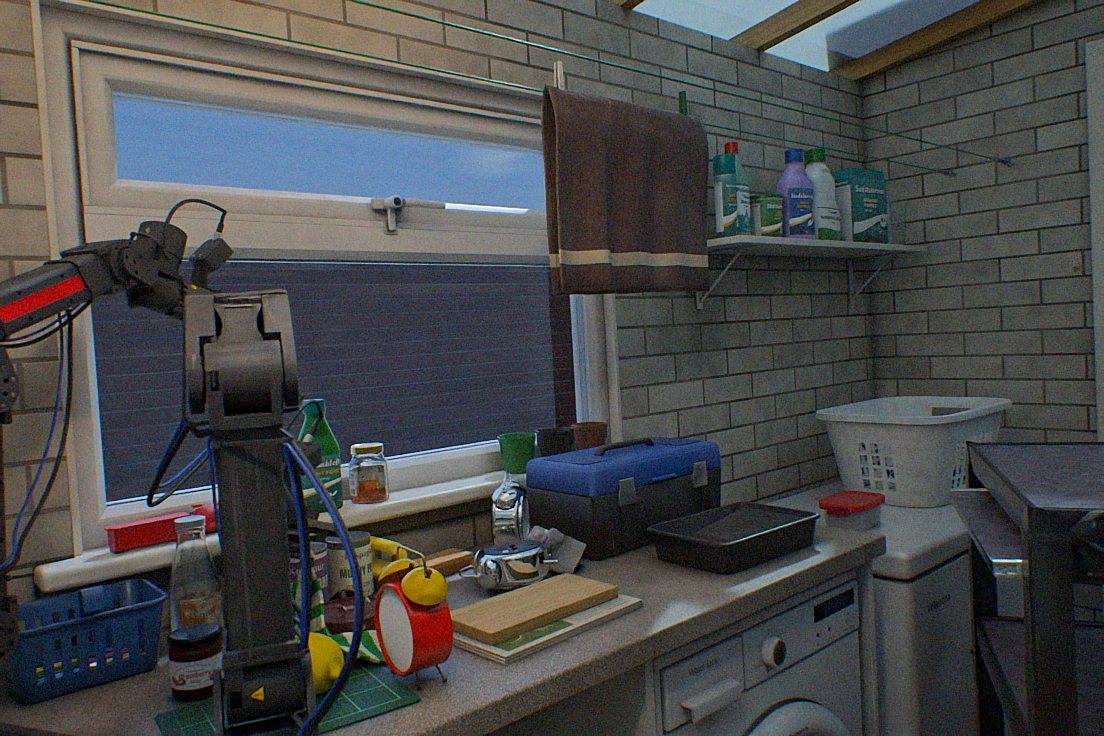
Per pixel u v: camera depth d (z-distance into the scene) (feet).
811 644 4.919
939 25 8.361
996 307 8.291
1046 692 3.806
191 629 3.458
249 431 2.193
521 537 5.149
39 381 3.949
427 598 3.278
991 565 4.056
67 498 4.023
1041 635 3.801
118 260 3.362
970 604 5.871
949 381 8.694
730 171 6.743
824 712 4.797
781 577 4.537
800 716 4.626
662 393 6.933
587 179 4.892
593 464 5.149
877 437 6.886
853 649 5.268
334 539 4.611
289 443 2.196
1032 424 8.112
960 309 8.558
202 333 2.224
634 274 5.143
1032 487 4.318
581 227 4.880
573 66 6.287
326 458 4.762
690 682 4.172
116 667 3.608
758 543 4.762
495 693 3.268
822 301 8.618
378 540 4.785
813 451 8.478
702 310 7.297
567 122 4.788
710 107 7.397
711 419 7.368
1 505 2.830
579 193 4.874
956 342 8.612
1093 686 4.710
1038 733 3.829
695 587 4.449
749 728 4.568
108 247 3.321
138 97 4.497
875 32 8.463
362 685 3.394
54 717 3.277
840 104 8.894
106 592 3.965
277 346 2.234
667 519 5.474
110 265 3.327
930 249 8.751
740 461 7.649
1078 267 7.714
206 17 4.481
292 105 4.959
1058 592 3.768
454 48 5.561
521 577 4.498
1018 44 7.977
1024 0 7.760
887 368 9.200
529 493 5.478
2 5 3.864
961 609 6.058
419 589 3.282
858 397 9.095
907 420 6.599
